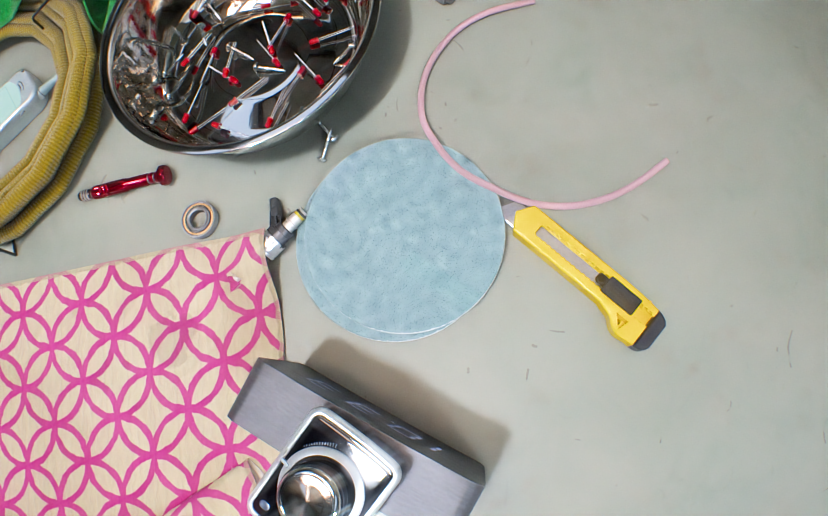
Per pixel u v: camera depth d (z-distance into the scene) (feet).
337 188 1.444
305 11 1.605
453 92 1.516
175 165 1.551
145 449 1.375
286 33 1.583
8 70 1.713
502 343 1.359
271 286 1.409
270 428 1.044
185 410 1.390
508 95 1.499
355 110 1.532
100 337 1.456
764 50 1.463
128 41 1.488
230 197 1.511
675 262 1.360
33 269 1.529
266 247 1.402
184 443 1.363
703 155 1.413
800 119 1.409
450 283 1.361
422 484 0.997
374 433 1.025
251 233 1.420
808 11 1.479
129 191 1.549
